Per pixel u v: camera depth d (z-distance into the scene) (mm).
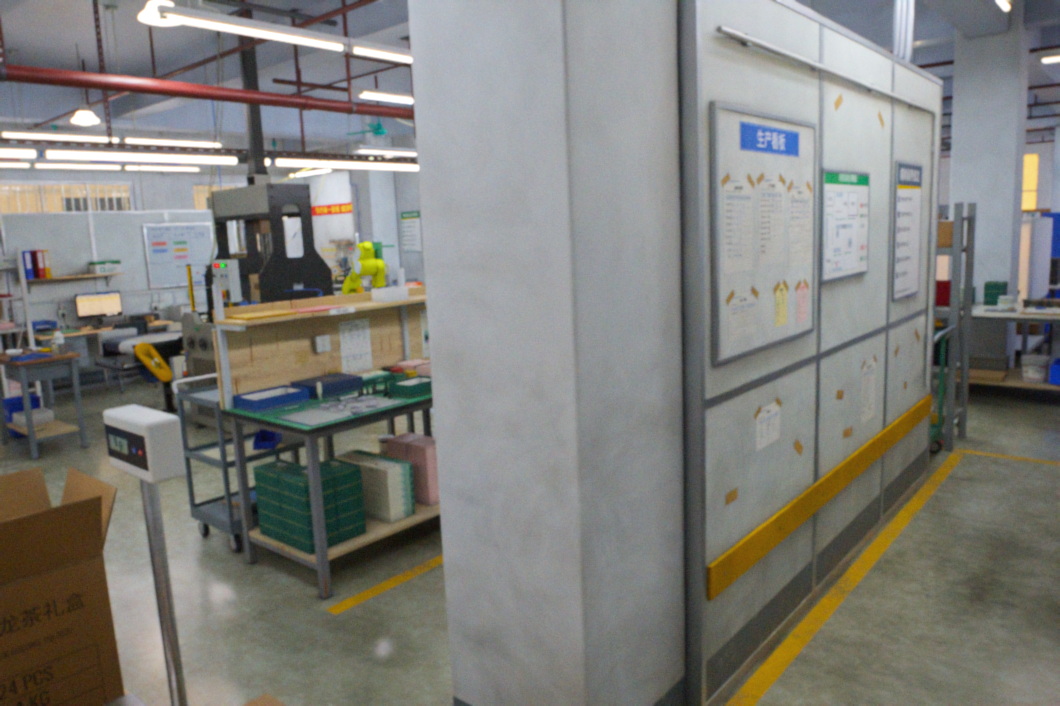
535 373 2017
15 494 2123
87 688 1941
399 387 3882
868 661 2804
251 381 3897
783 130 2646
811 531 3193
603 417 2034
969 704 2520
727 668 2640
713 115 2256
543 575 2107
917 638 2939
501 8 1910
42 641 1852
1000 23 6537
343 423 3461
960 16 6264
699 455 2367
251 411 3700
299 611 3389
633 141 2054
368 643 3097
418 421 6781
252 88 6488
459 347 2189
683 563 2441
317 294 6642
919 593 3291
